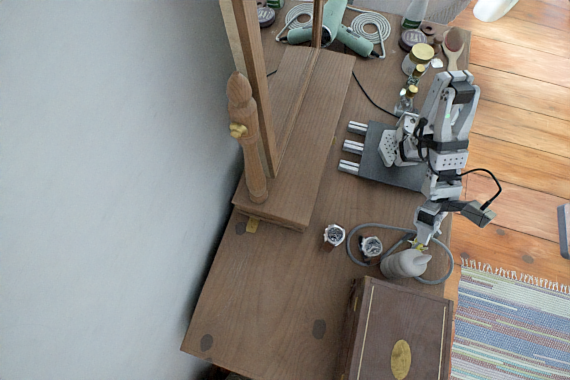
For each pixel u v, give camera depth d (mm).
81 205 238
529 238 1509
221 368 1326
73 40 188
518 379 1278
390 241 625
